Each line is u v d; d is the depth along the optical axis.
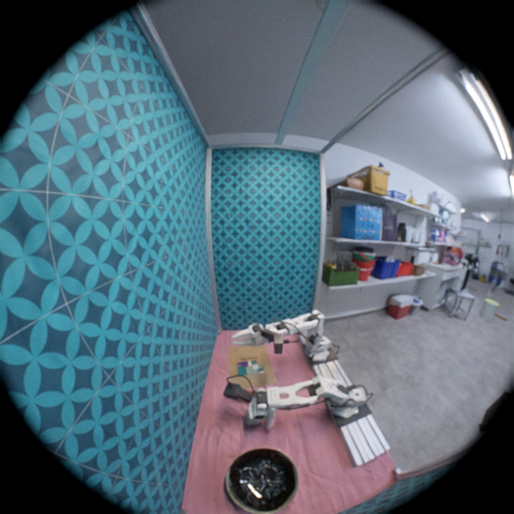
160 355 0.233
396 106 0.504
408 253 1.741
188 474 0.116
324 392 0.233
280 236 0.698
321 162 0.603
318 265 0.742
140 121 0.145
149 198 0.229
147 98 0.133
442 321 1.233
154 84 0.129
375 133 0.948
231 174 0.611
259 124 1.143
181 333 0.348
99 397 0.071
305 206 0.671
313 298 0.795
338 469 0.122
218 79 0.547
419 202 1.536
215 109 0.870
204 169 0.558
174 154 0.293
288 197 0.656
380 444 0.139
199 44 0.251
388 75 0.287
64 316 0.067
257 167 0.611
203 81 0.542
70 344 0.065
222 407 0.358
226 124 1.114
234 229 0.675
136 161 0.170
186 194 0.405
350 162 1.404
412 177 1.434
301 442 0.230
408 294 1.950
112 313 0.139
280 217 0.676
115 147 0.118
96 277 0.119
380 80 0.354
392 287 1.870
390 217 1.256
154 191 0.242
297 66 0.440
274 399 0.247
